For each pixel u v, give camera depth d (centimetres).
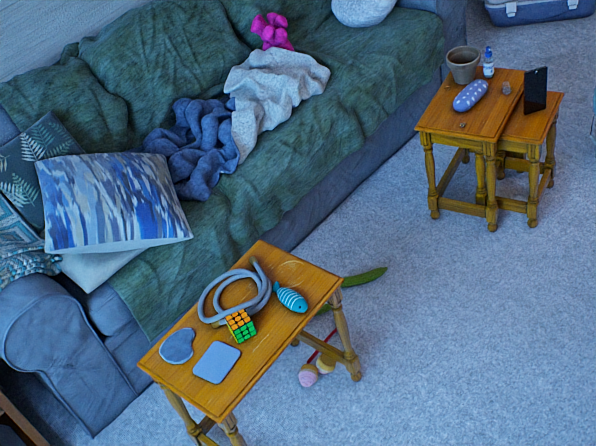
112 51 240.9
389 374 218.0
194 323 186.1
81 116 232.8
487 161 228.0
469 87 232.8
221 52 261.9
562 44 321.9
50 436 228.4
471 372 212.6
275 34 254.0
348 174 273.3
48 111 228.0
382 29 274.1
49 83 228.4
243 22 269.2
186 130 248.1
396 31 270.7
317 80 250.5
